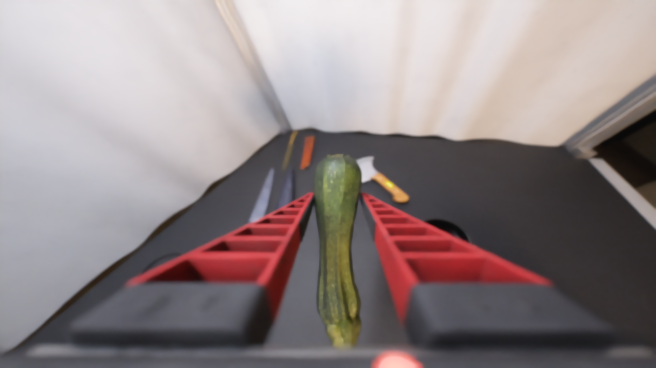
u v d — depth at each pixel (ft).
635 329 0.740
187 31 1.337
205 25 1.447
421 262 0.198
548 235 1.063
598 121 1.412
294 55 1.699
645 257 0.924
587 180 1.327
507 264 0.182
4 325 0.915
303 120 2.486
